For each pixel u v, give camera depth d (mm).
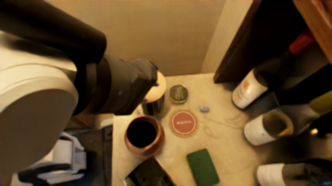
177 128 533
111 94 209
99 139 1264
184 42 1210
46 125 143
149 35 1119
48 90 121
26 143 140
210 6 964
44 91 119
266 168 424
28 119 125
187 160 479
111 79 206
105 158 1188
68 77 155
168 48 1252
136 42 1165
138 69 286
